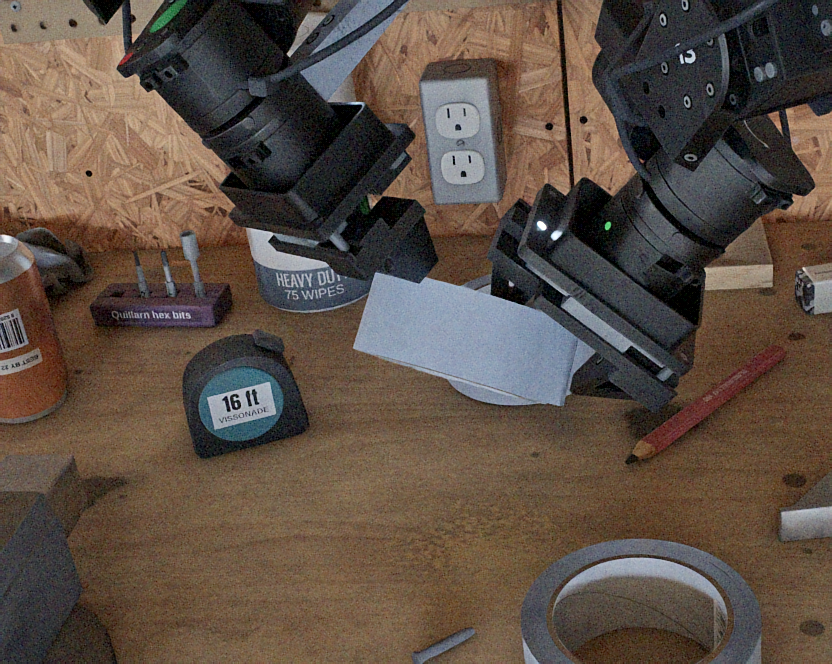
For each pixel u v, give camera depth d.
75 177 1.123
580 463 0.778
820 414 0.792
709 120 0.526
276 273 0.983
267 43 0.594
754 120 0.602
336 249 0.607
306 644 0.668
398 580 0.704
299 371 0.918
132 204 1.127
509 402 0.840
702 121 0.528
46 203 1.141
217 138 0.598
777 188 0.574
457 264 1.037
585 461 0.779
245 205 0.644
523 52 1.002
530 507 0.746
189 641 0.682
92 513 0.796
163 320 0.999
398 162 0.611
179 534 0.766
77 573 0.693
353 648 0.661
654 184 0.604
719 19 0.517
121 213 1.133
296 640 0.672
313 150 0.604
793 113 0.991
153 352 0.970
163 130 1.086
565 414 0.827
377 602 0.690
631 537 0.711
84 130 1.098
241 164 0.614
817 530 0.688
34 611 0.646
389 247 0.597
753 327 0.893
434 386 0.877
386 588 0.699
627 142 0.596
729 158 0.577
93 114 1.089
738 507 0.723
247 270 1.076
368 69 1.029
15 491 0.663
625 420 0.812
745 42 0.504
